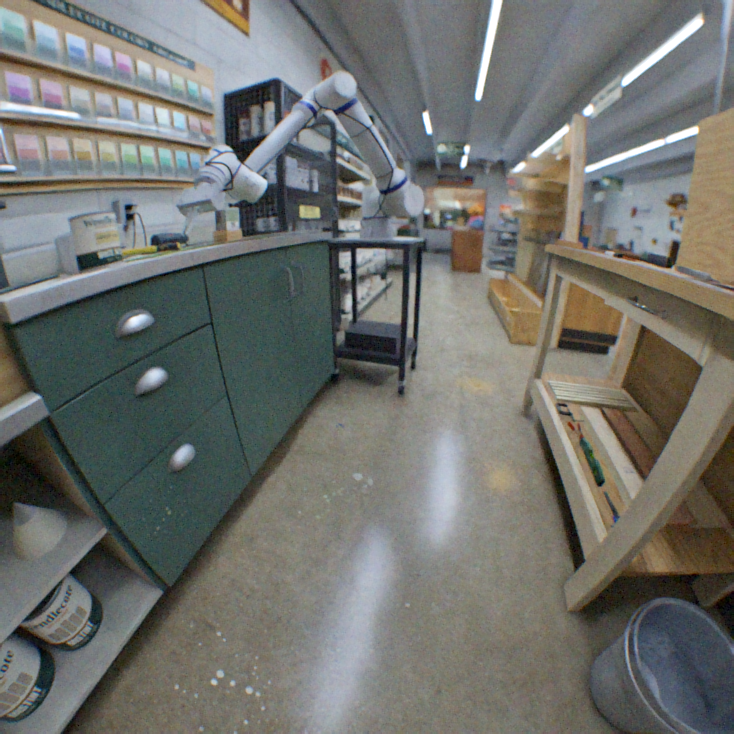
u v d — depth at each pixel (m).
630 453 0.828
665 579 0.614
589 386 1.284
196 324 0.717
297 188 1.731
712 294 0.315
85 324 0.423
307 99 0.980
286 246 1.101
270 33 1.436
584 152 1.643
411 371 2.025
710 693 0.259
